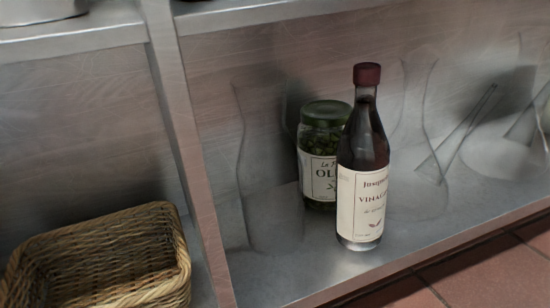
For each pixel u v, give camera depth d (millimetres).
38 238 498
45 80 453
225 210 630
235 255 533
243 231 578
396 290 648
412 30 636
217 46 517
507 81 799
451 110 771
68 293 496
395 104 701
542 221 768
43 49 233
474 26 687
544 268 663
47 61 445
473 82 758
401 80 679
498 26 712
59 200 531
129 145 534
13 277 451
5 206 505
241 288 479
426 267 691
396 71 664
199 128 565
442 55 690
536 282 638
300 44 565
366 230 492
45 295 497
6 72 434
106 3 409
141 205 544
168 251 543
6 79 437
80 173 525
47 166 502
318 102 584
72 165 515
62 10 295
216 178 620
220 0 326
